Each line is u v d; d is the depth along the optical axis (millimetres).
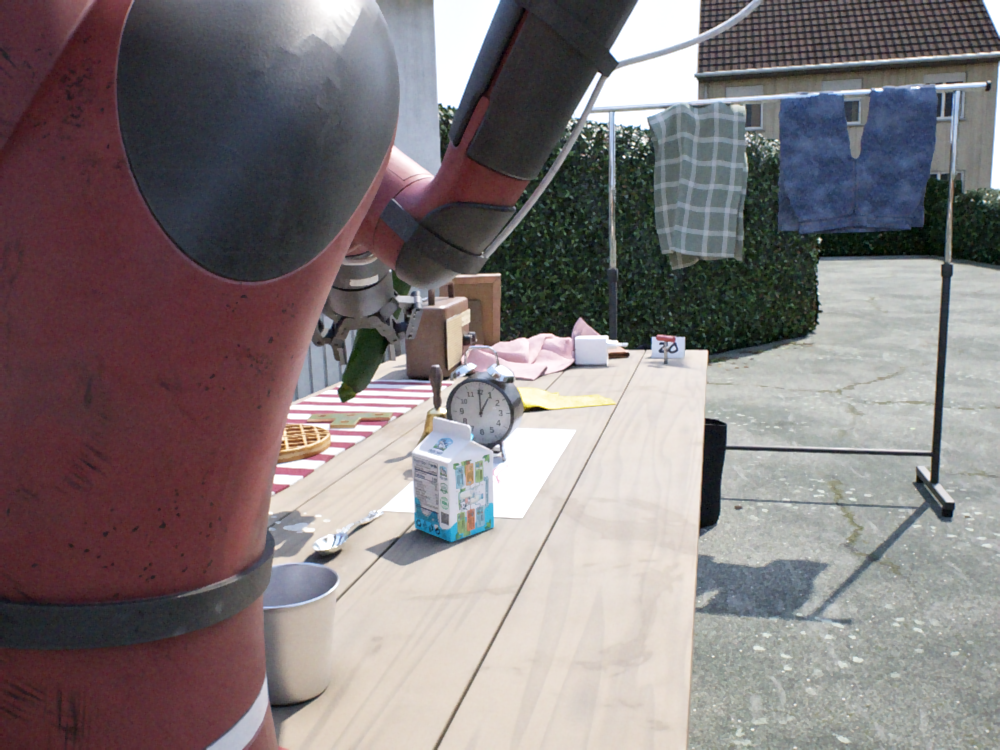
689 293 6395
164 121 241
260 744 319
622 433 1271
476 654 626
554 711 549
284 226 258
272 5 262
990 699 1859
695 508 930
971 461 3647
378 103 293
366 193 305
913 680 1944
